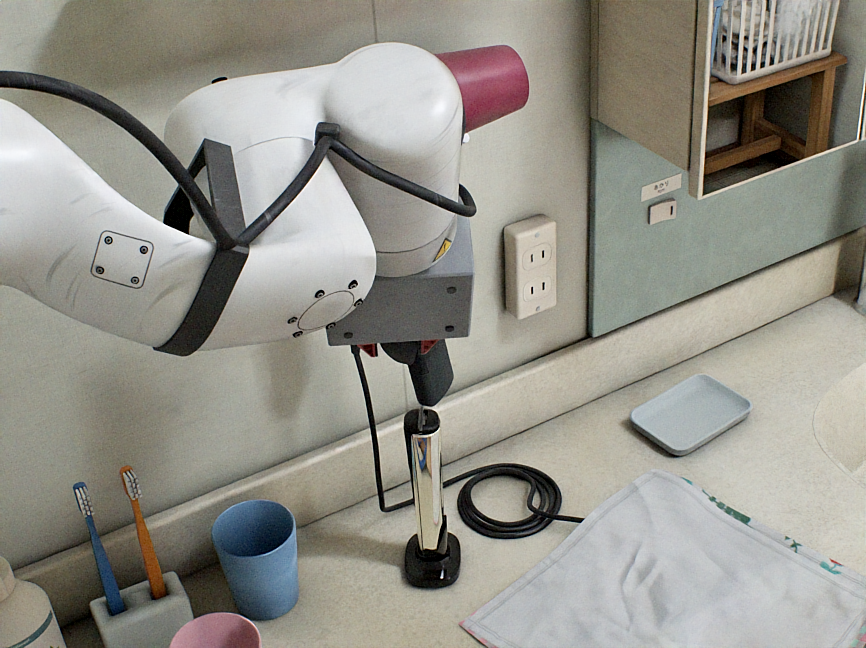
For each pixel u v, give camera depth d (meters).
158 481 1.070
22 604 0.928
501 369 1.225
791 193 1.312
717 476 1.188
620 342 1.271
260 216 0.550
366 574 1.109
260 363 1.067
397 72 0.627
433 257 0.721
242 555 1.092
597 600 1.061
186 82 0.907
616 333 1.266
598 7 1.057
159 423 1.041
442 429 1.196
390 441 1.167
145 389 1.018
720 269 1.309
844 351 1.342
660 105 1.028
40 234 0.521
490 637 1.033
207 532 1.103
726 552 1.098
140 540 0.987
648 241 1.230
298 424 1.123
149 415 1.032
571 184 1.156
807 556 1.089
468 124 0.948
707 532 1.119
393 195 0.646
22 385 0.955
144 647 1.023
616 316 1.258
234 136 0.607
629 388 1.311
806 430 1.236
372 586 1.096
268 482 1.113
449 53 0.950
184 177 0.487
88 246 0.525
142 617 1.006
